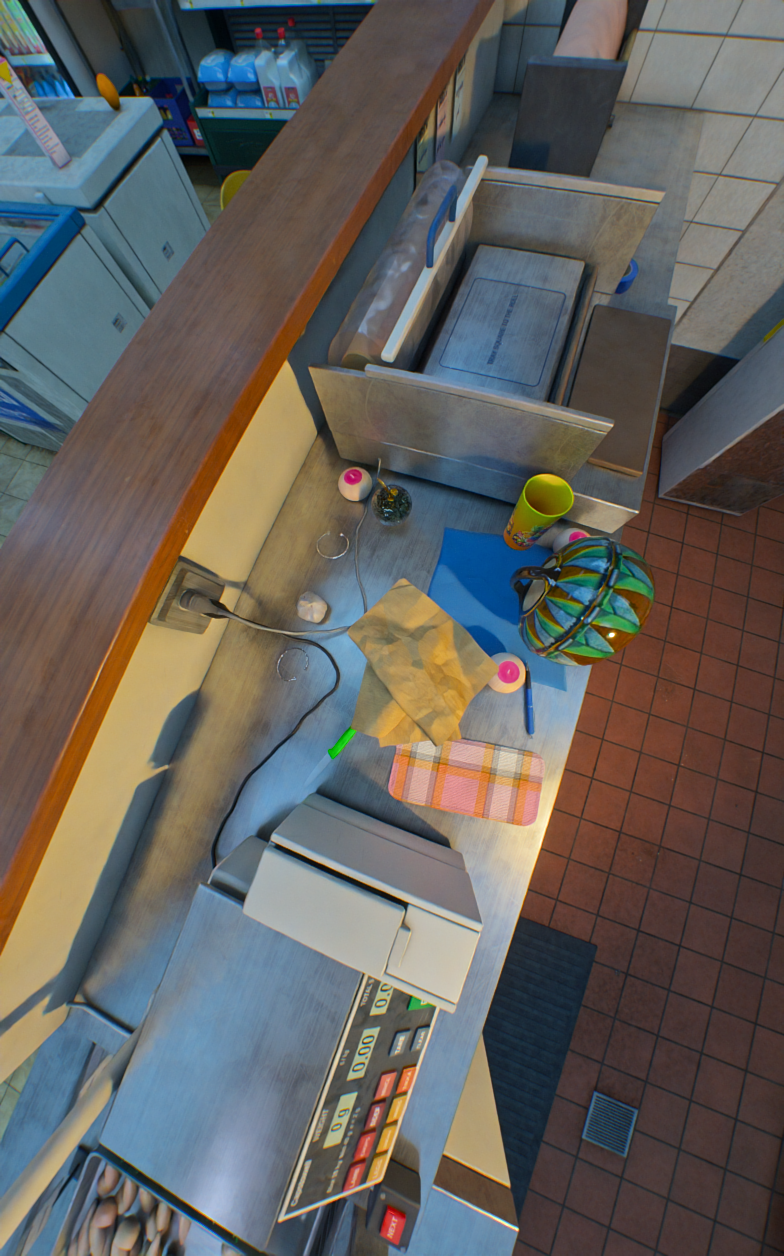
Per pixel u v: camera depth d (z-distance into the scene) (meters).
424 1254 0.387
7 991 0.331
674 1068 1.018
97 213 0.994
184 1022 0.309
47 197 0.980
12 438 1.890
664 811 1.194
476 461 0.457
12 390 1.159
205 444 0.288
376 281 0.597
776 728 1.216
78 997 0.437
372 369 0.363
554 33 0.701
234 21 1.669
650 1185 0.954
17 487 1.800
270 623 0.532
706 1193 0.936
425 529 0.543
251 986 0.312
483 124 0.779
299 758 0.485
